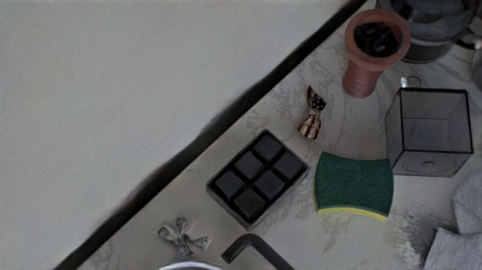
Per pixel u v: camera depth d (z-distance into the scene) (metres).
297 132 0.924
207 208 0.880
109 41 0.592
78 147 0.683
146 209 0.877
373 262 0.861
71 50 0.558
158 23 0.635
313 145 0.918
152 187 0.927
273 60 0.948
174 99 0.781
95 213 0.836
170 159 0.906
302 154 0.912
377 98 0.947
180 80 0.758
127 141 0.762
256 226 0.866
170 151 0.885
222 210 0.880
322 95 0.946
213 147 0.912
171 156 0.901
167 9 0.630
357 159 0.912
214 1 0.690
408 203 0.891
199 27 0.704
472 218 0.873
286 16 0.871
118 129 0.724
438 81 0.959
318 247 0.866
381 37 0.858
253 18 0.795
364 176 0.874
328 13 0.990
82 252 0.894
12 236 0.709
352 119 0.934
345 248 0.866
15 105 0.552
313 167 0.906
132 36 0.615
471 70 0.916
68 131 0.646
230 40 0.788
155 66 0.689
